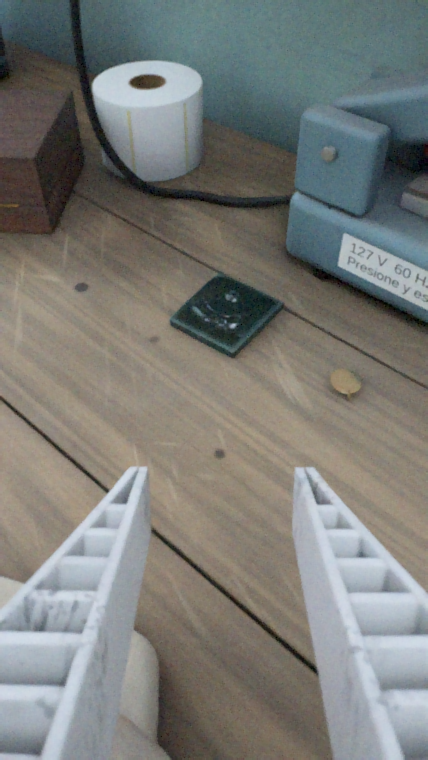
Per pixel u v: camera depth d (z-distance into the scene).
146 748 0.181
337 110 0.295
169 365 0.315
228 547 0.247
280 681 0.212
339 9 0.380
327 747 0.198
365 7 0.368
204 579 0.238
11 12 0.612
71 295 0.353
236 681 0.213
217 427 0.288
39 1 0.573
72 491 0.265
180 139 0.418
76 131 0.428
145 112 0.396
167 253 0.379
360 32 0.379
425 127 0.277
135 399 0.300
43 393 0.303
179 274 0.365
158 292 0.354
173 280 0.361
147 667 0.206
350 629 0.075
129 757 0.177
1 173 0.361
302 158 0.312
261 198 0.403
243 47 0.446
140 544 0.115
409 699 0.064
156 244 0.385
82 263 0.373
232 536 0.250
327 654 0.087
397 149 0.343
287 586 0.236
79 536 0.099
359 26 0.378
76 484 0.268
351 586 0.091
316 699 0.208
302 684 0.212
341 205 0.313
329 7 0.384
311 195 0.323
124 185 0.433
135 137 0.409
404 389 0.302
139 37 0.512
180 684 0.212
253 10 0.422
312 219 0.329
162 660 0.218
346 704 0.074
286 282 0.359
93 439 0.284
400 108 0.280
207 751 0.198
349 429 0.286
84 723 0.067
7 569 0.241
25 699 0.064
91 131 0.490
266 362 0.316
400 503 0.259
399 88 0.280
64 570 0.091
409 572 0.239
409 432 0.284
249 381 0.307
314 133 0.298
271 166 0.449
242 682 0.212
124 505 0.110
